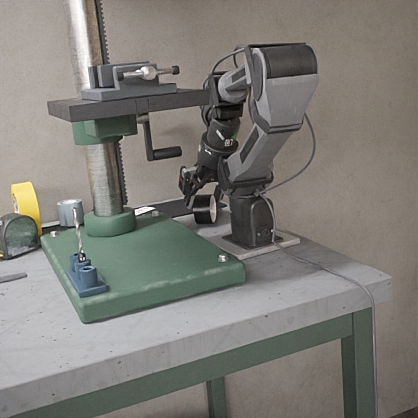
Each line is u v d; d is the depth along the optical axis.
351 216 1.776
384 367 1.947
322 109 1.664
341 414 1.907
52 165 1.388
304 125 1.650
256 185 1.057
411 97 1.786
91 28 1.041
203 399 1.680
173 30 1.447
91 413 0.753
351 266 0.941
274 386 1.775
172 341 0.755
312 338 0.877
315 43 1.616
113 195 1.113
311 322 0.841
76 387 0.712
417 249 1.910
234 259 0.921
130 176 1.471
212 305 0.845
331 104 1.673
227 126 1.106
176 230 1.107
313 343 0.880
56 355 0.740
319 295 0.844
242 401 1.737
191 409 1.670
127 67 0.797
